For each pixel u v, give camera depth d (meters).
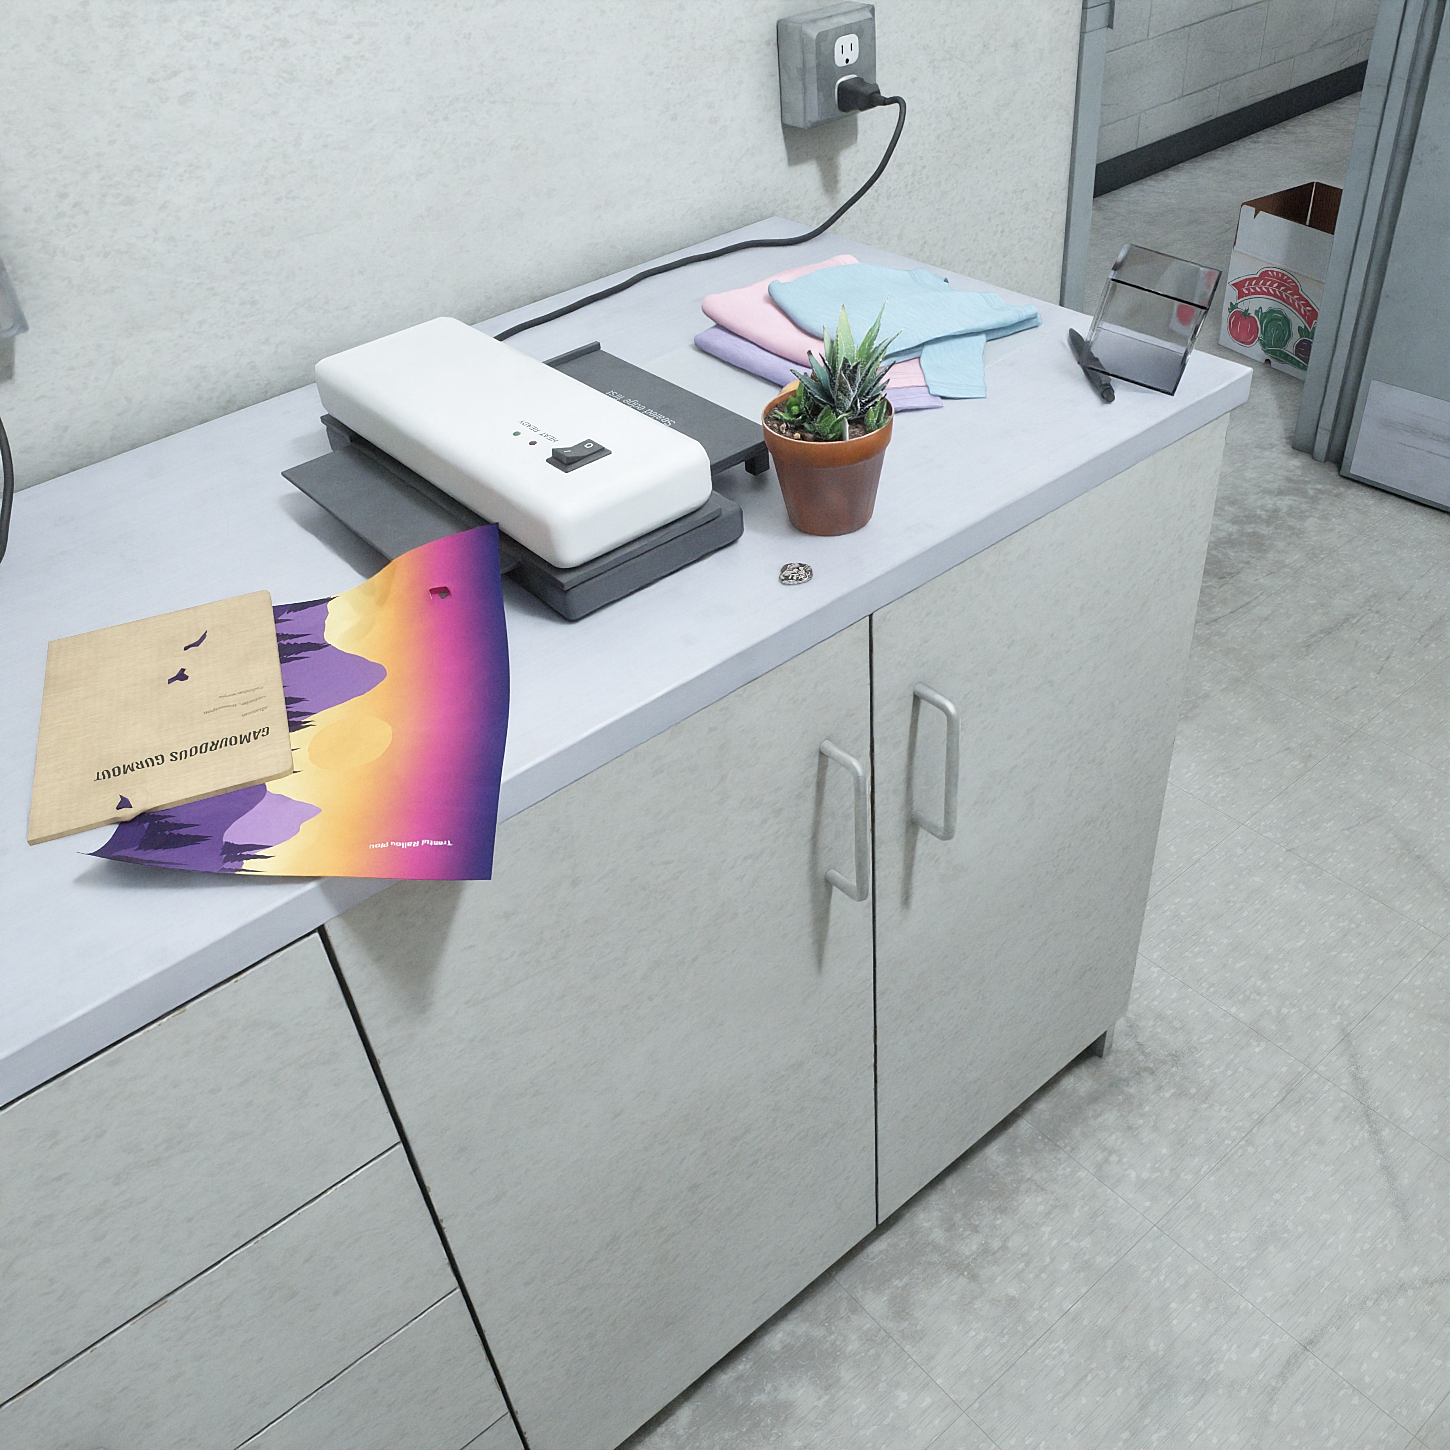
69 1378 0.757
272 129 1.096
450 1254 0.947
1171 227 3.812
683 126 1.346
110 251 1.060
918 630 0.956
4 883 0.726
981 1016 1.323
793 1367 1.389
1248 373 1.088
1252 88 4.309
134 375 1.115
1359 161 2.408
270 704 0.827
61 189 1.018
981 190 1.663
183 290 1.110
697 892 0.930
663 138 1.338
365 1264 0.881
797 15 1.364
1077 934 1.382
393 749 0.790
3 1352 0.717
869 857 1.053
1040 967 1.360
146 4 0.997
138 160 1.043
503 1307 1.011
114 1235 0.730
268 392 1.197
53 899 0.714
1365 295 2.513
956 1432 1.326
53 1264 0.712
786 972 1.052
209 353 1.147
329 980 0.747
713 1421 1.352
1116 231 3.819
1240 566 2.463
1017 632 1.042
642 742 0.823
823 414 0.881
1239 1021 1.681
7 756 0.814
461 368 1.001
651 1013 0.960
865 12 1.375
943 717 1.030
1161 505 1.096
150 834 0.747
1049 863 1.264
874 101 1.366
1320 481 2.674
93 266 1.057
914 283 1.243
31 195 1.007
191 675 0.858
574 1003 0.898
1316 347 2.639
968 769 1.089
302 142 1.116
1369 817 1.940
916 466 1.005
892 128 1.524
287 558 0.972
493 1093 0.886
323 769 0.780
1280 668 2.222
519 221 1.278
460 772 0.768
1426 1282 1.404
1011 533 0.974
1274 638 2.287
